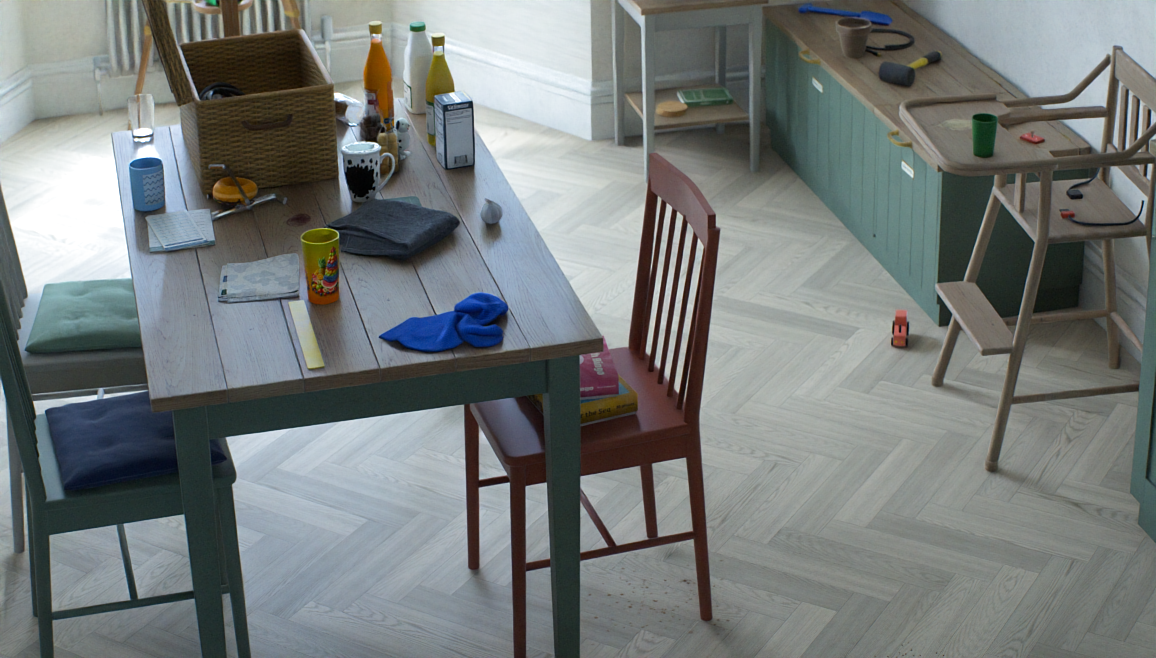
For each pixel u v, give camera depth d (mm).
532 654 4694
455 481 5392
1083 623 4722
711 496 5292
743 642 4712
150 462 4426
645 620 4804
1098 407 5645
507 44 7725
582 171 7262
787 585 4916
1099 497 5220
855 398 5736
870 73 6608
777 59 7202
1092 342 5998
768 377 5861
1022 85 6478
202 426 4149
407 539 5145
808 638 4717
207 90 5278
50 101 7911
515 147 7482
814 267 6508
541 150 7450
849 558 5012
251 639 4766
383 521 5223
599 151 7427
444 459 5495
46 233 6912
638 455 4596
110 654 4716
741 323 6170
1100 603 4792
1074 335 6041
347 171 4898
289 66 5404
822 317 6192
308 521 5230
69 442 4507
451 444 5566
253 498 5336
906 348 5997
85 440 4509
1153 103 5203
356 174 4888
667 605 4856
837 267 6504
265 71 5391
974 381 5804
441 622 4817
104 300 5137
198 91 5359
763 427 5605
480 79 7855
